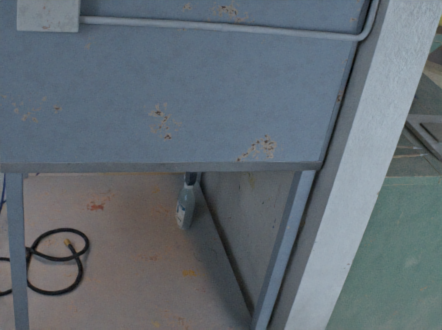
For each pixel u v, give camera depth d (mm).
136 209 2329
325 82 1391
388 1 1252
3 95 1197
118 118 1302
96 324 1804
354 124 1414
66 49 1179
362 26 1331
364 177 1522
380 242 1733
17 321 1574
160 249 2156
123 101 1281
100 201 2332
